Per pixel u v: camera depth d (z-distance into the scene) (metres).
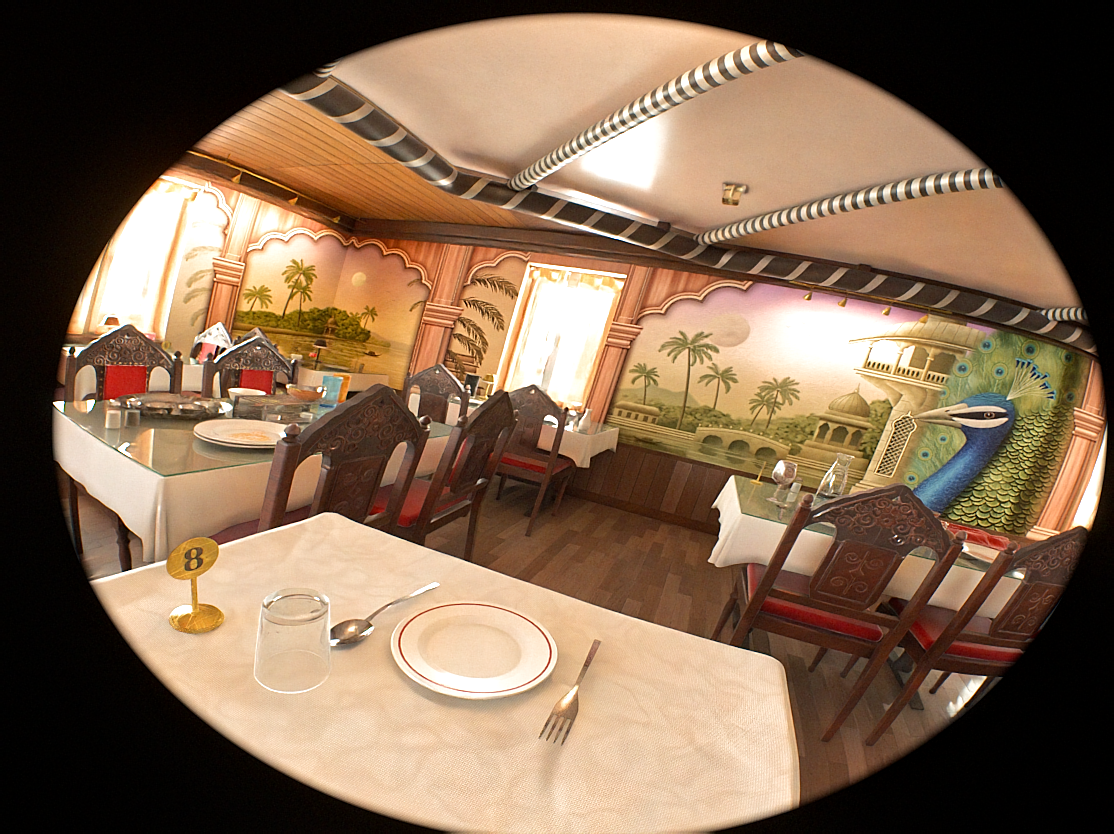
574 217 2.342
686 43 0.974
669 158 1.721
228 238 2.785
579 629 0.590
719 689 0.506
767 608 1.304
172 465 0.838
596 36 1.009
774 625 1.280
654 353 3.130
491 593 0.638
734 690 0.507
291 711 0.344
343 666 0.423
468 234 3.304
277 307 3.381
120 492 0.815
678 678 0.517
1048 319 2.121
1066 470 2.419
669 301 3.063
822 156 1.432
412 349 3.692
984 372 2.540
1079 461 2.382
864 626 1.233
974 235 1.662
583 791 0.326
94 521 1.500
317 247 3.499
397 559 0.679
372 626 0.488
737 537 1.410
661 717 0.441
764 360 2.928
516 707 0.420
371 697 0.390
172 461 0.859
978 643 1.079
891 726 1.273
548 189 2.328
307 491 1.135
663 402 3.147
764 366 2.932
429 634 0.503
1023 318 2.170
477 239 3.330
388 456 1.097
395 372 3.764
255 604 0.484
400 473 1.213
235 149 2.164
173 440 0.986
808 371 2.857
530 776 0.334
